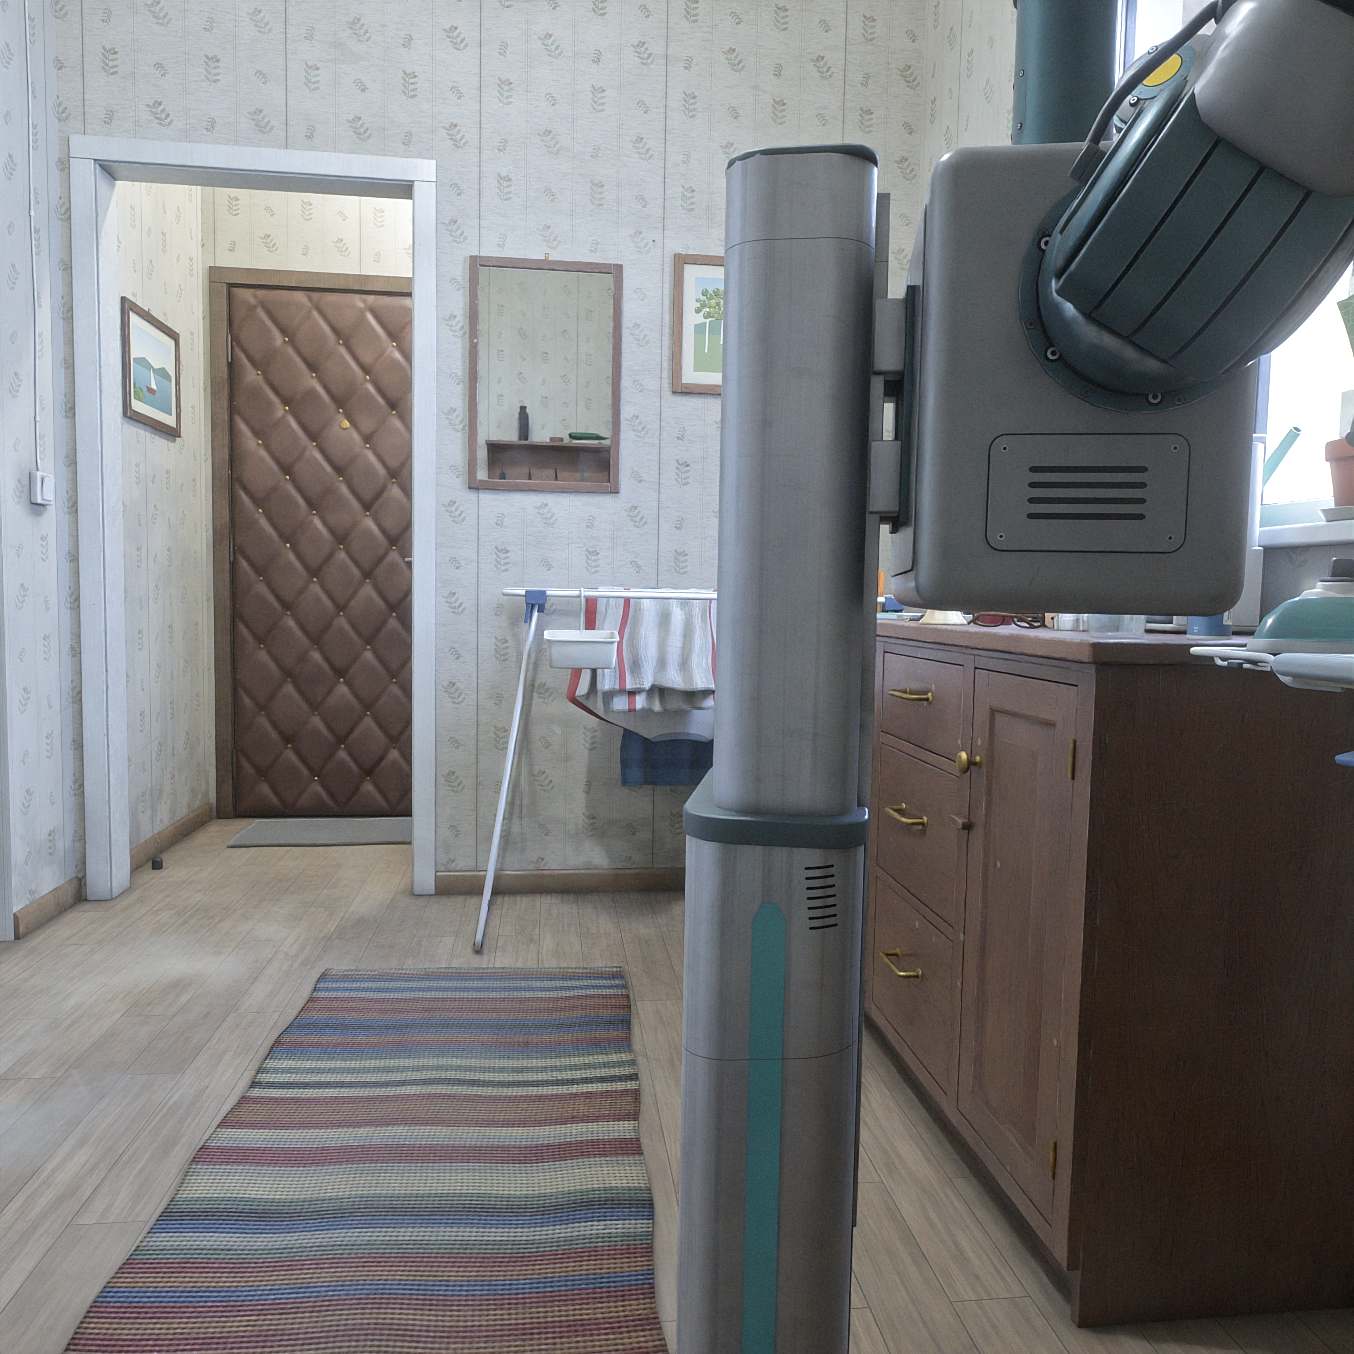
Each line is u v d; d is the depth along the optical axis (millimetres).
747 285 594
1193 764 1246
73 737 2916
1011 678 1445
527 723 3071
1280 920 1276
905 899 1860
